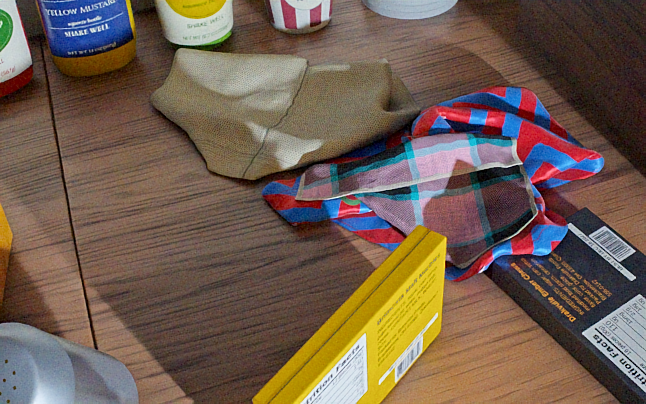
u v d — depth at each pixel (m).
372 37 0.846
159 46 0.858
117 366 0.526
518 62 0.805
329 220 0.671
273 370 0.574
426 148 0.668
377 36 0.847
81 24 0.786
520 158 0.688
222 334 0.598
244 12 0.893
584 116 0.744
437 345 0.581
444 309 0.603
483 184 0.660
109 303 0.623
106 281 0.639
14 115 0.792
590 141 0.720
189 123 0.743
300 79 0.788
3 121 0.787
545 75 0.788
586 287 0.581
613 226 0.648
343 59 0.822
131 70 0.831
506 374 0.560
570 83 0.774
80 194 0.709
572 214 0.632
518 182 0.655
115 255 0.657
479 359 0.570
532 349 0.573
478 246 0.624
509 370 0.562
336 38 0.849
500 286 0.610
